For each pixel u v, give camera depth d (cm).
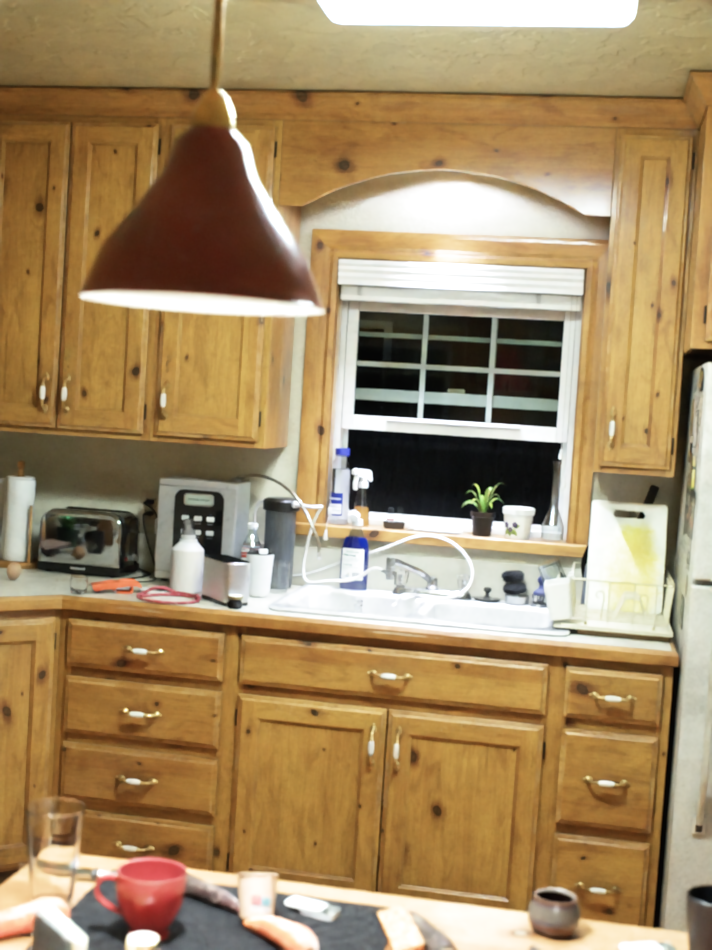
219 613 374.3
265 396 402.3
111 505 445.9
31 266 413.4
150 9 317.0
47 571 429.6
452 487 437.2
